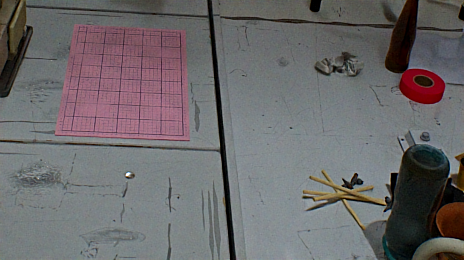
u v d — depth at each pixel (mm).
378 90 2041
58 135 1771
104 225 1564
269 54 2136
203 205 1631
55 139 1762
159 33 2148
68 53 2040
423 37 2260
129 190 1649
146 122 1831
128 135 1788
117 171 1693
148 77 1977
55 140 1759
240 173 1738
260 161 1776
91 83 1937
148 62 2030
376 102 1997
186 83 1969
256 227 1610
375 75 2096
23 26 2034
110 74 1974
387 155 1831
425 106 2001
